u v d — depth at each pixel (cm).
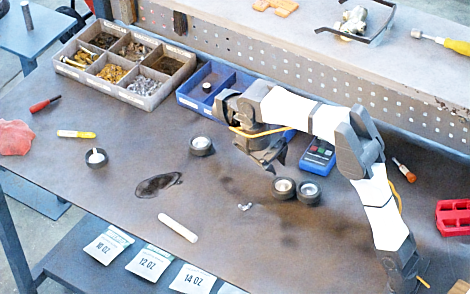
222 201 244.9
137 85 275.3
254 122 210.6
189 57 280.9
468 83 206.9
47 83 281.8
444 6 438.2
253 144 219.1
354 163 198.0
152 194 248.1
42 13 314.4
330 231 235.8
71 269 315.3
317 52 217.5
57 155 260.3
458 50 212.8
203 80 277.3
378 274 225.5
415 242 214.8
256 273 228.2
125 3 283.9
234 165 253.5
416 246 215.5
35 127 268.8
